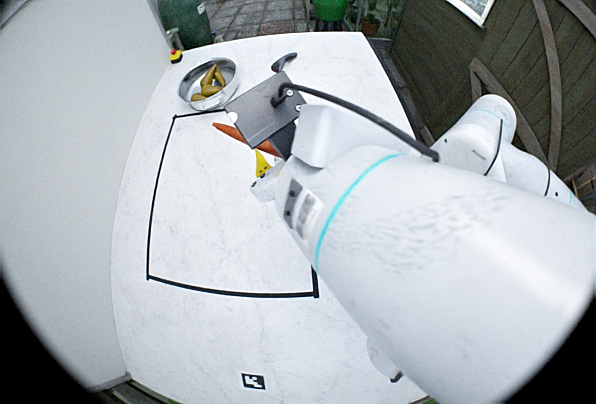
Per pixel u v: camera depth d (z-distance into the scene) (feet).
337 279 0.220
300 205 0.345
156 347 0.892
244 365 0.969
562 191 0.303
